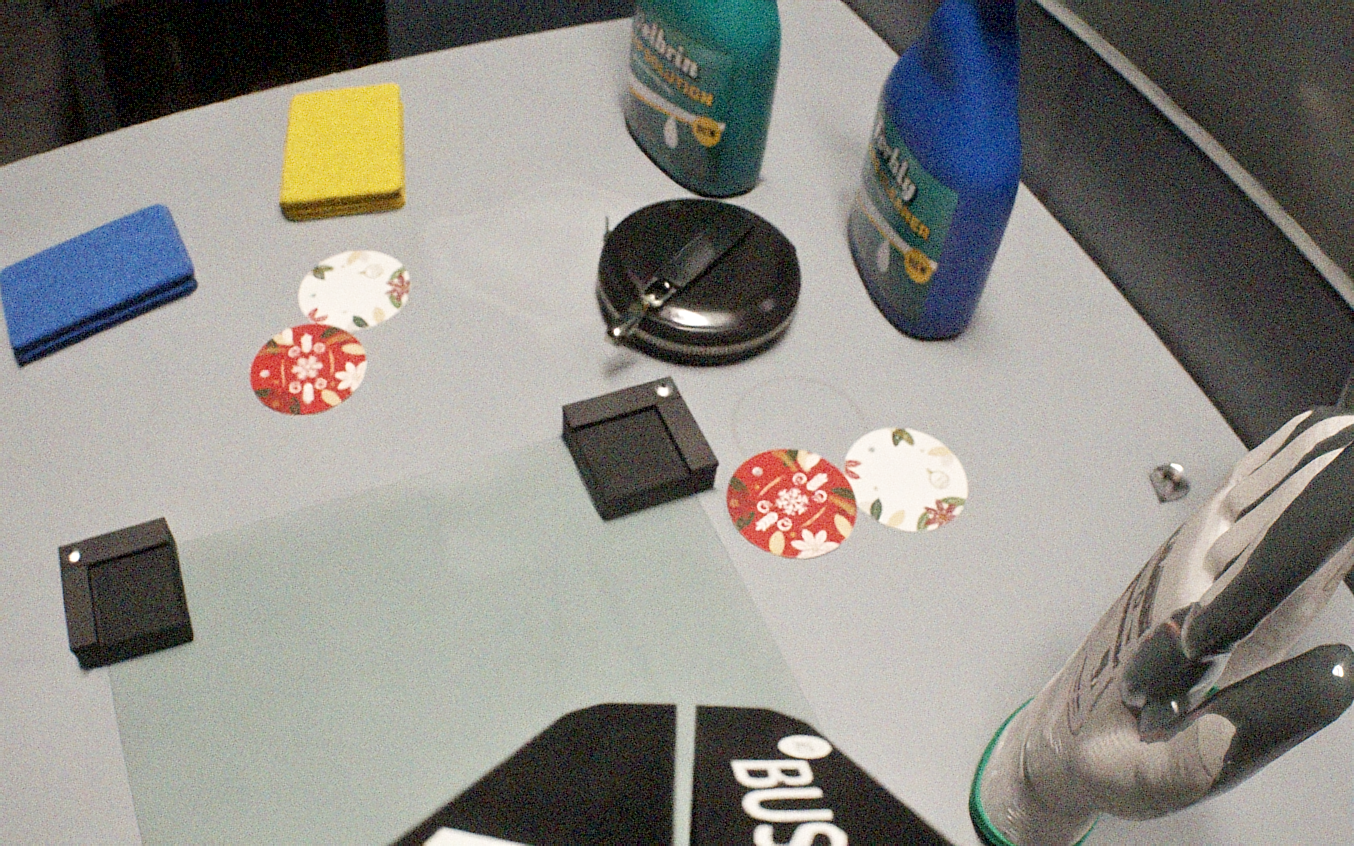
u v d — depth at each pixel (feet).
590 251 1.971
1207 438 1.801
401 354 1.782
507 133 2.182
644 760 0.429
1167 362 1.914
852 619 1.530
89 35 3.511
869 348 1.869
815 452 1.717
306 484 1.604
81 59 3.565
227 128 2.154
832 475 1.683
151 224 1.864
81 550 1.414
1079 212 2.105
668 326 1.751
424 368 1.767
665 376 1.794
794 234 2.043
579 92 2.292
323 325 1.803
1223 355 1.825
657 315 1.760
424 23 2.519
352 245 1.942
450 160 2.115
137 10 6.229
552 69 2.345
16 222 1.940
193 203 1.995
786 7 2.606
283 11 4.938
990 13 1.518
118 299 1.741
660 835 0.366
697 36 1.848
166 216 1.881
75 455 1.596
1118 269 2.041
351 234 1.960
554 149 2.157
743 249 1.859
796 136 2.246
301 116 2.092
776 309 1.788
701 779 0.413
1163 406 1.841
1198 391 1.873
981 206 1.651
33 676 1.345
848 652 1.496
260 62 4.630
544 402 1.740
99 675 1.363
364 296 1.857
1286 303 1.646
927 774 1.382
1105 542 1.643
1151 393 1.859
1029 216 2.148
